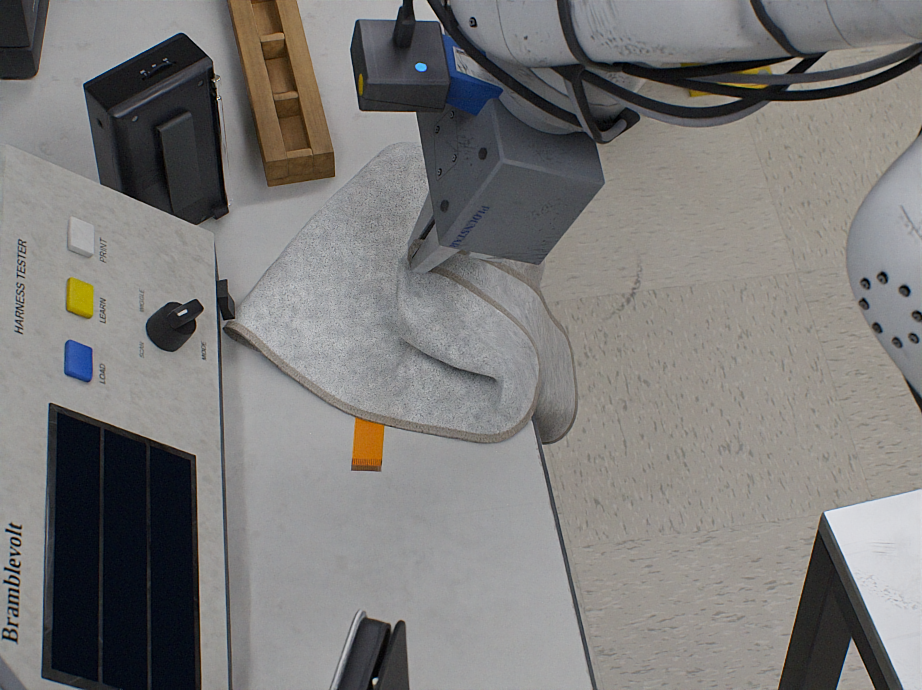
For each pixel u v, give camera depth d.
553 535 1.150
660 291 2.364
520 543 1.147
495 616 1.120
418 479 1.171
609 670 2.081
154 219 1.189
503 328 1.215
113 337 1.120
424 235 1.194
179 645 1.034
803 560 2.158
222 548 1.090
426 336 1.191
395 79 1.059
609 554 2.160
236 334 1.225
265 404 1.200
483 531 1.151
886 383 2.291
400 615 1.120
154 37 1.371
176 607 1.046
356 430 1.189
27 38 1.315
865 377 2.296
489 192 1.087
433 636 1.113
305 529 1.151
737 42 0.941
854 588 1.153
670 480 2.214
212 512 1.099
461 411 1.195
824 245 2.405
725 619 2.117
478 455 1.181
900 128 2.513
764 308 2.351
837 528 1.174
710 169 2.472
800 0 0.916
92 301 1.117
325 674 1.099
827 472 2.222
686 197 2.446
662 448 2.238
